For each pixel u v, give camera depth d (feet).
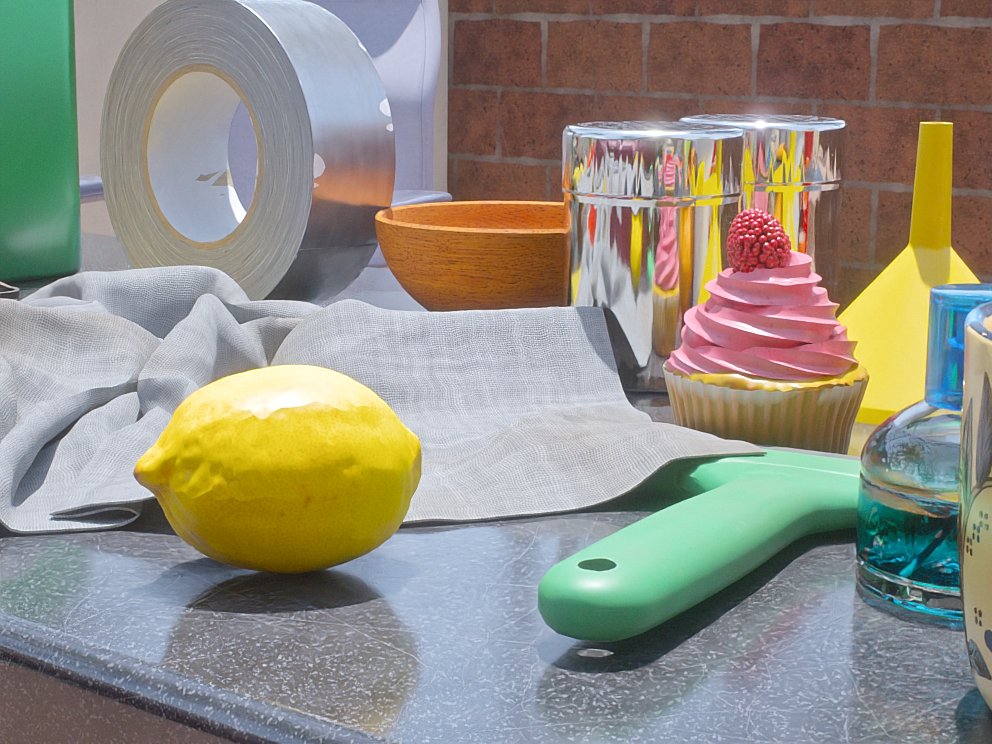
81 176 9.428
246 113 9.655
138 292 2.398
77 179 3.319
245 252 2.767
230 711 1.294
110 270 3.404
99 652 1.391
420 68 9.420
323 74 2.694
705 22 15.329
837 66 14.646
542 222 2.897
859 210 14.706
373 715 1.265
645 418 2.143
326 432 1.499
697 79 15.454
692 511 1.545
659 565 1.408
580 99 16.214
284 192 2.699
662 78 15.664
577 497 1.794
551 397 2.239
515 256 2.536
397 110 9.383
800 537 1.670
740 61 15.178
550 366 2.274
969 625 1.251
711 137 2.296
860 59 14.516
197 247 2.836
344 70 2.728
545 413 1.940
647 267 2.311
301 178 2.673
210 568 1.595
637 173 2.289
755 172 2.491
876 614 1.489
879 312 2.260
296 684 1.322
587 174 2.325
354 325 2.232
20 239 3.226
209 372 2.071
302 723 1.259
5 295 3.044
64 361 2.116
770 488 1.654
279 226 2.713
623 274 2.320
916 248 2.284
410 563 1.615
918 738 1.234
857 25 14.490
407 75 9.410
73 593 1.523
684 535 1.476
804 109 14.879
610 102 16.024
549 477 1.814
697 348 1.997
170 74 2.833
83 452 1.888
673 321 2.326
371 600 1.512
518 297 2.575
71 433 1.921
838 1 14.561
